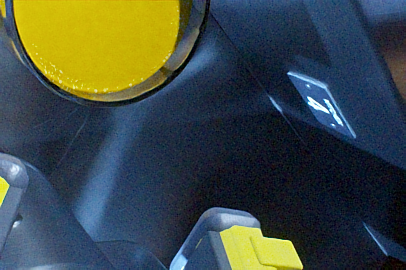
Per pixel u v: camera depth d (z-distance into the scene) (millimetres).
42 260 207
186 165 394
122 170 360
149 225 395
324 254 567
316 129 410
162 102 359
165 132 370
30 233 224
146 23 204
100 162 347
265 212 475
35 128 310
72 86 195
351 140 371
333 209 543
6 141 302
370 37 233
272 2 270
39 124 310
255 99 413
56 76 190
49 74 188
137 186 373
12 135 303
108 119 338
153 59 212
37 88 301
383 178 394
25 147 310
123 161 358
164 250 414
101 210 362
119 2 194
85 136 332
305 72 321
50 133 317
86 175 344
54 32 183
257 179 451
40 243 219
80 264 212
